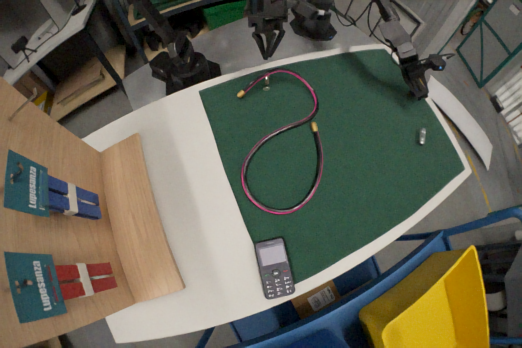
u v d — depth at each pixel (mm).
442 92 1378
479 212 1145
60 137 303
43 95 1287
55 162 273
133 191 428
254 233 421
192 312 363
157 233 400
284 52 715
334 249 410
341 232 422
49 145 263
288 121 508
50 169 254
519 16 623
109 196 422
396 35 387
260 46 430
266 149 483
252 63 692
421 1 943
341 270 397
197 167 468
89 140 491
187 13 1600
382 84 565
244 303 374
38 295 117
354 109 527
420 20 1033
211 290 382
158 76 665
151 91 653
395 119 522
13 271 98
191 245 412
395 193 451
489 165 1294
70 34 690
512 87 1253
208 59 700
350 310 398
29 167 168
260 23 349
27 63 630
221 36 748
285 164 472
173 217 430
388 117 523
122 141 469
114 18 1262
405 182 461
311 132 500
